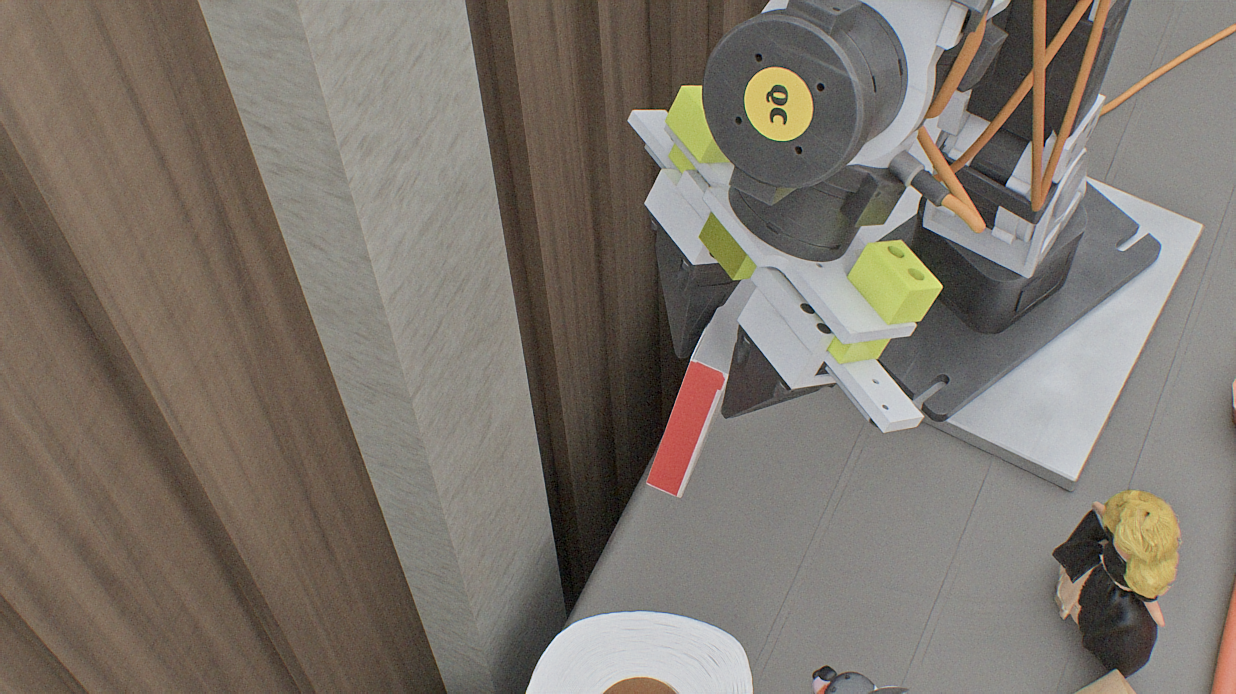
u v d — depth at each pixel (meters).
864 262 0.690
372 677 1.031
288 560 0.838
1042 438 1.071
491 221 0.832
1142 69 1.251
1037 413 1.081
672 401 1.524
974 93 0.949
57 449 0.615
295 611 0.866
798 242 0.690
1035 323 1.105
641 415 1.443
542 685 0.724
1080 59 0.883
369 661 1.016
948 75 0.623
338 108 0.637
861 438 1.095
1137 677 1.003
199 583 0.771
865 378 0.685
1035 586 1.036
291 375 0.783
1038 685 1.003
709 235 0.711
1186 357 1.118
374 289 0.736
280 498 0.807
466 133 0.762
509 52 0.869
